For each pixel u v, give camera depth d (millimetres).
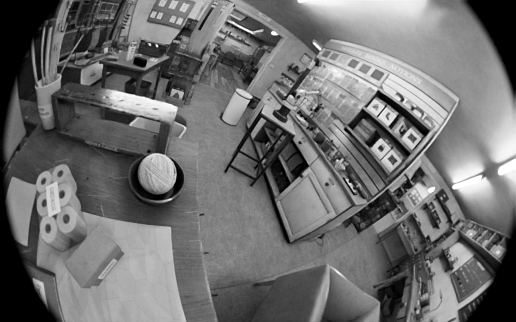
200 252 208
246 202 1542
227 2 831
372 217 2218
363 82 1333
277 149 1891
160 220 204
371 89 1247
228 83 4524
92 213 122
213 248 1001
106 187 166
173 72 1193
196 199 278
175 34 2081
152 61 1043
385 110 1005
